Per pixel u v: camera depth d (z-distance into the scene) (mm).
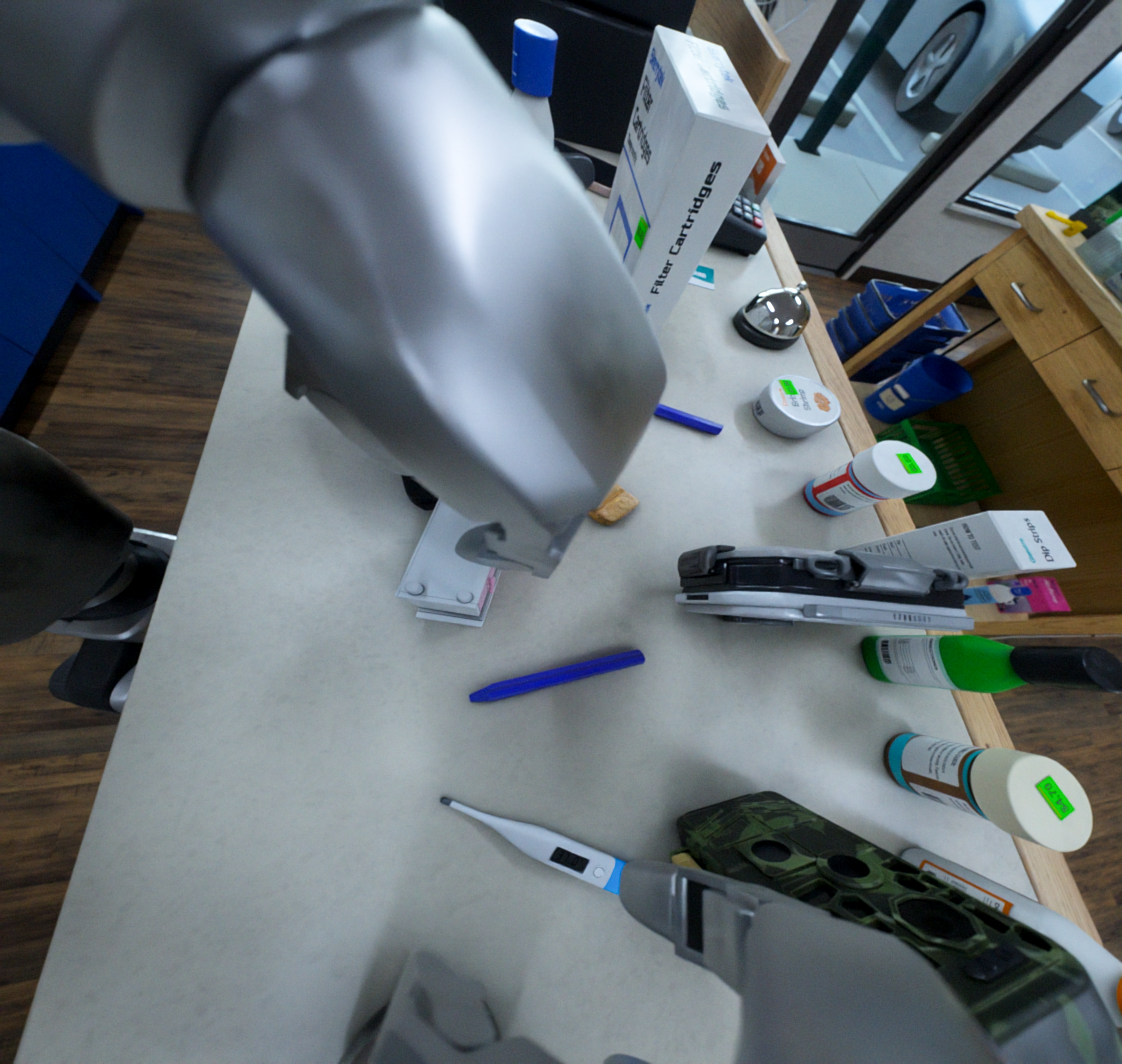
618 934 206
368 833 199
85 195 1151
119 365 1150
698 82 218
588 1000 194
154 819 184
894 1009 54
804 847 182
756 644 290
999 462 1456
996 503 1466
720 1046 199
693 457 346
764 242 474
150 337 1205
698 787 243
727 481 344
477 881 202
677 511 320
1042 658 209
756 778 253
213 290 1320
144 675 203
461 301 51
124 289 1247
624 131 497
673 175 230
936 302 1196
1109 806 1345
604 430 80
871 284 1451
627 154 289
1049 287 956
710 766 249
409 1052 59
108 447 1058
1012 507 1422
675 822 233
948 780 238
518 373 60
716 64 235
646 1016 196
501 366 57
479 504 80
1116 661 199
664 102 233
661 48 233
